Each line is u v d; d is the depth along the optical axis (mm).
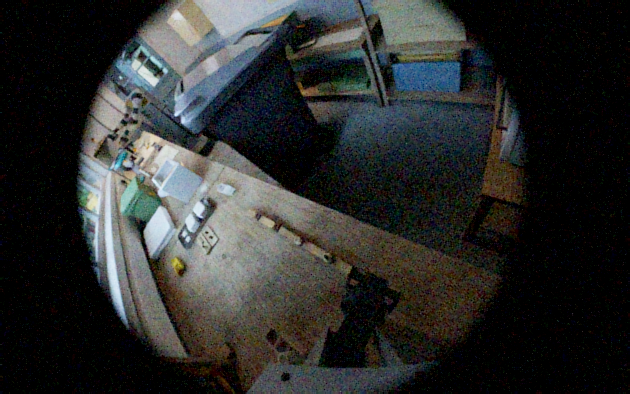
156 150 1863
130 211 1036
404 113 1676
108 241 850
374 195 1455
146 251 997
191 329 588
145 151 2140
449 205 1165
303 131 1566
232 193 794
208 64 1300
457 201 1150
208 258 711
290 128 1486
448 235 1091
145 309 559
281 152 1567
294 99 1380
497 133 664
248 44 1272
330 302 438
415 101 1677
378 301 226
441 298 339
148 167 1730
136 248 883
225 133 1250
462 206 1122
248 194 774
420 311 346
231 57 1088
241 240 672
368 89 1802
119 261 722
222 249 697
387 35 1281
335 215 542
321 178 1785
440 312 328
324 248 511
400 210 1309
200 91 1049
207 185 972
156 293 679
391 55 1737
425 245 1132
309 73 2348
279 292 511
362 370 112
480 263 938
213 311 583
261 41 1135
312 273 494
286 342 432
